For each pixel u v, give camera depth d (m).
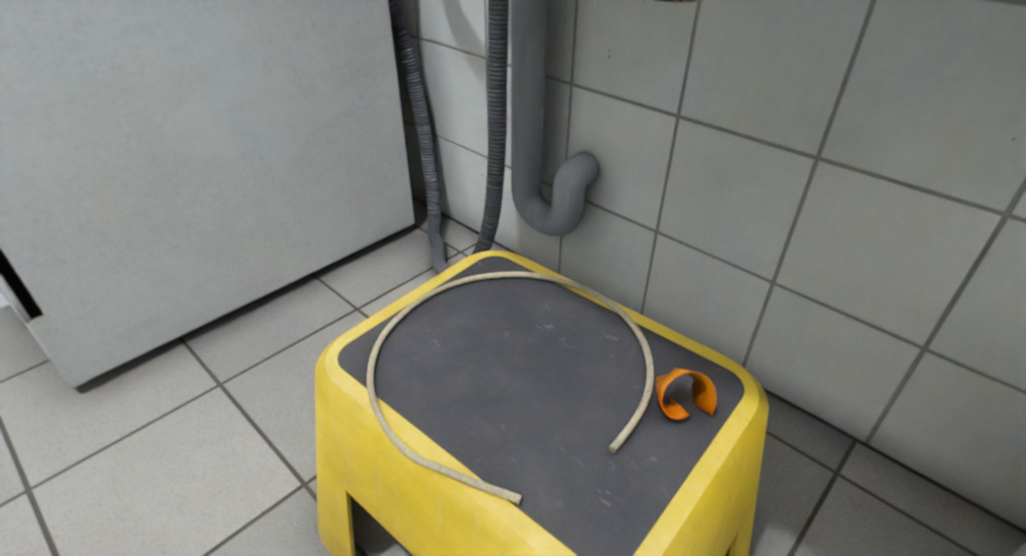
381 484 0.408
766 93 0.546
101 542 0.544
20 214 0.568
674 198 0.671
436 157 0.970
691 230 0.675
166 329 0.730
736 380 0.420
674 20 0.576
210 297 0.756
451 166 0.951
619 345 0.449
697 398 0.401
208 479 0.599
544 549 0.319
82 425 0.653
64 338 0.646
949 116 0.455
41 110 0.546
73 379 0.672
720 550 0.409
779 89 0.536
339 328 0.787
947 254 0.499
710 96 0.586
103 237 0.632
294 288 0.857
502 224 0.924
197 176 0.678
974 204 0.471
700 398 0.399
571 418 0.391
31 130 0.547
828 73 0.501
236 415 0.666
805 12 0.493
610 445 0.369
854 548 0.545
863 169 0.516
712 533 0.371
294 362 0.735
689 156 0.633
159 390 0.696
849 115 0.505
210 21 0.619
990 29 0.416
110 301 0.666
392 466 0.386
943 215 0.488
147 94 0.604
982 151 0.450
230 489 0.590
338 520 0.492
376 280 0.874
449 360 0.434
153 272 0.688
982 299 0.496
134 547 0.541
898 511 0.577
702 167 0.628
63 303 0.630
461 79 0.839
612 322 0.470
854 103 0.498
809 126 0.532
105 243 0.636
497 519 0.334
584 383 0.417
